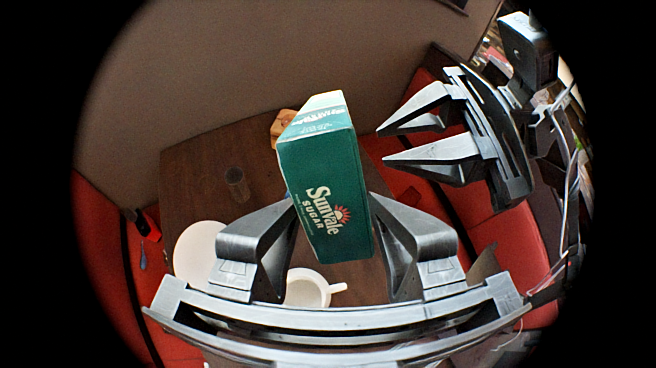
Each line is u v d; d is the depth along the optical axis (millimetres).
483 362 825
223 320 55
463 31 635
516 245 546
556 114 91
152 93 362
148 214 664
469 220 789
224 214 493
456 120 168
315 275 404
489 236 688
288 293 425
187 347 435
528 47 53
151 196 675
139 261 544
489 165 123
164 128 486
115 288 321
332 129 90
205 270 401
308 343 64
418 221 85
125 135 383
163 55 299
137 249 566
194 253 412
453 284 59
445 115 168
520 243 525
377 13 484
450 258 69
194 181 517
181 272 368
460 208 831
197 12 262
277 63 538
